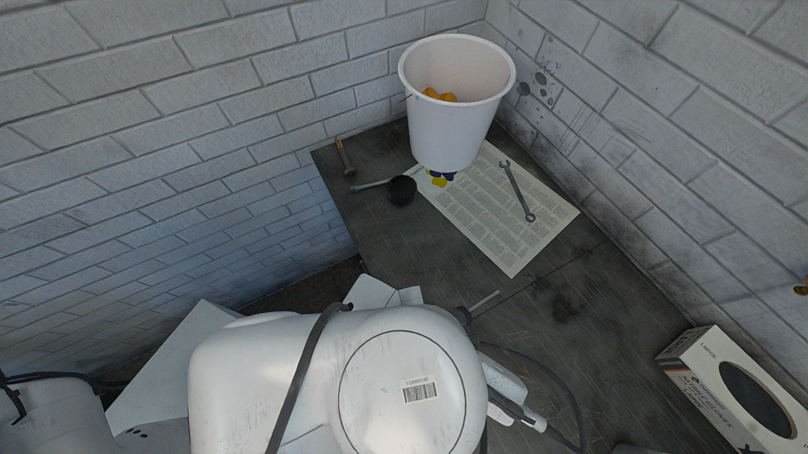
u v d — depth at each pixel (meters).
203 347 0.144
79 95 0.556
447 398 0.117
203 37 0.576
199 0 0.531
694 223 0.586
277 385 0.130
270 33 0.626
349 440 0.119
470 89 0.849
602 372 0.618
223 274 1.238
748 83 0.442
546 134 0.826
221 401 0.127
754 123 0.453
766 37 0.408
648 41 0.529
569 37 0.654
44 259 0.788
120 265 0.931
